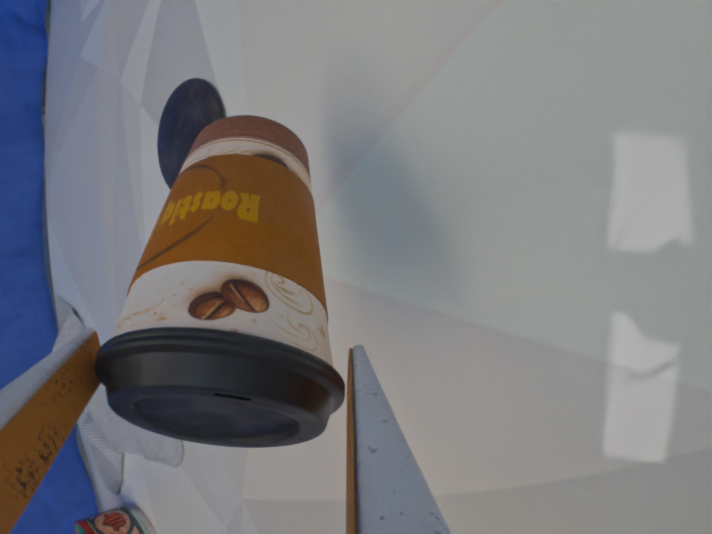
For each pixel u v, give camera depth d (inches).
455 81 9.21
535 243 8.72
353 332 11.64
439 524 3.28
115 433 20.61
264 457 14.55
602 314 8.07
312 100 11.49
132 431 20.06
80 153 20.75
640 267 7.55
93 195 20.04
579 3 7.40
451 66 9.21
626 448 7.94
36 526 24.36
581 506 8.56
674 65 6.60
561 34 7.75
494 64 8.66
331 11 10.79
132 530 20.83
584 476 8.50
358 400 4.92
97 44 18.97
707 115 6.41
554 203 8.39
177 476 18.68
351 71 10.69
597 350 8.19
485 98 8.89
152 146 16.25
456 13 8.93
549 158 8.32
